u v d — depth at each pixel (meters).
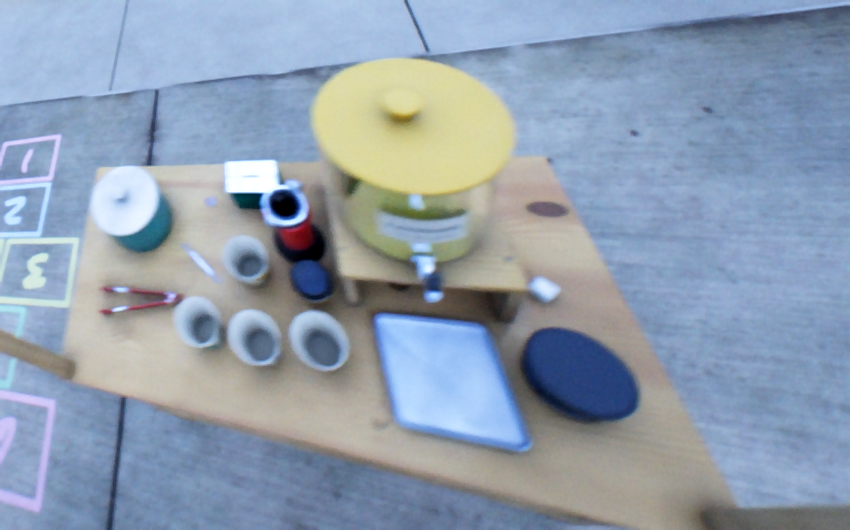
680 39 1.425
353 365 0.723
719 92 1.295
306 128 1.822
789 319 0.987
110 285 1.004
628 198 1.237
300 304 0.812
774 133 1.188
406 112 0.518
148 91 2.385
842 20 1.274
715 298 1.053
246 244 0.866
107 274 1.024
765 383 0.948
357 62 1.916
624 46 1.485
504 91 1.566
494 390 0.633
